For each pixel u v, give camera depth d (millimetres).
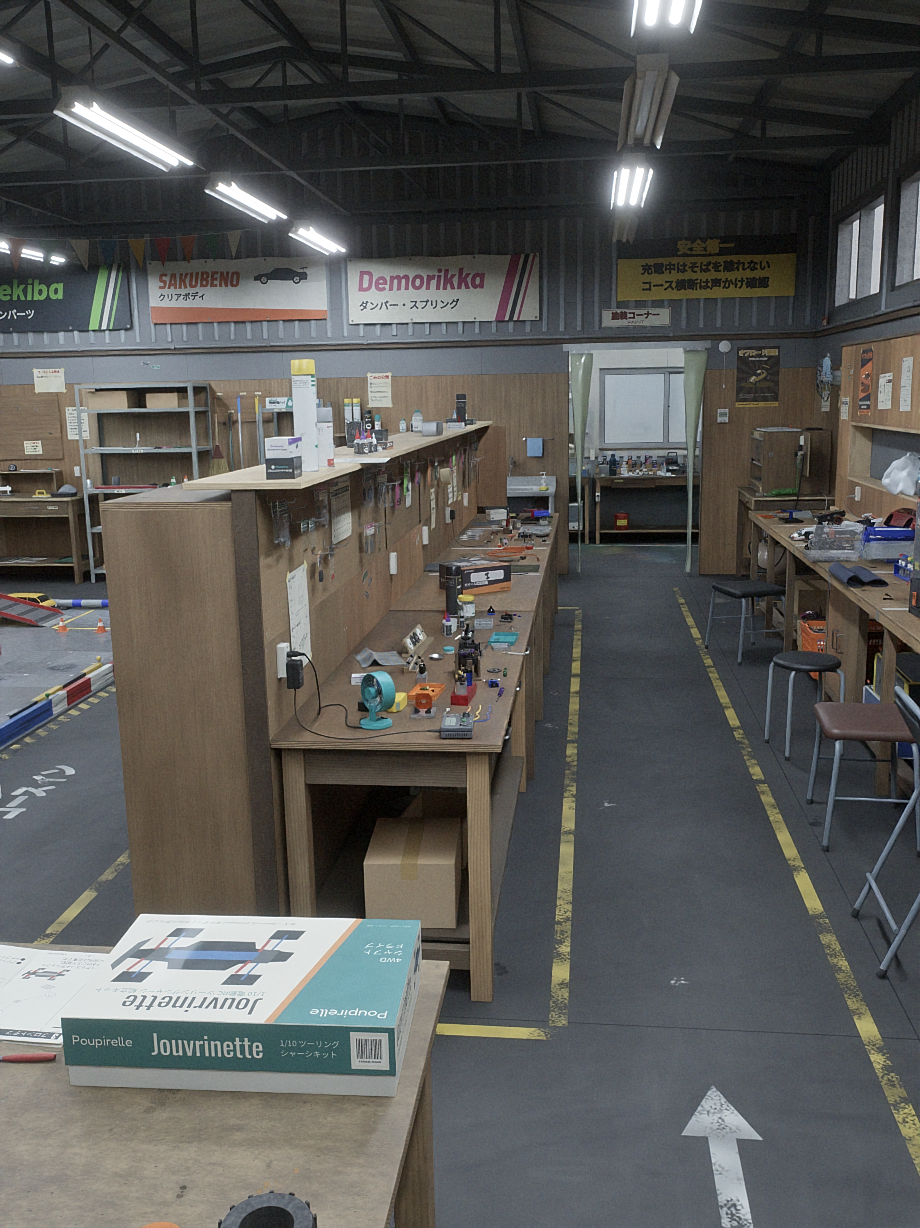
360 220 9558
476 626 4235
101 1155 1355
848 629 5307
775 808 4377
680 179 9242
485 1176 2355
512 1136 2479
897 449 6898
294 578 3146
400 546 4920
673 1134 2475
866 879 3732
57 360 10192
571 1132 2489
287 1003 1492
